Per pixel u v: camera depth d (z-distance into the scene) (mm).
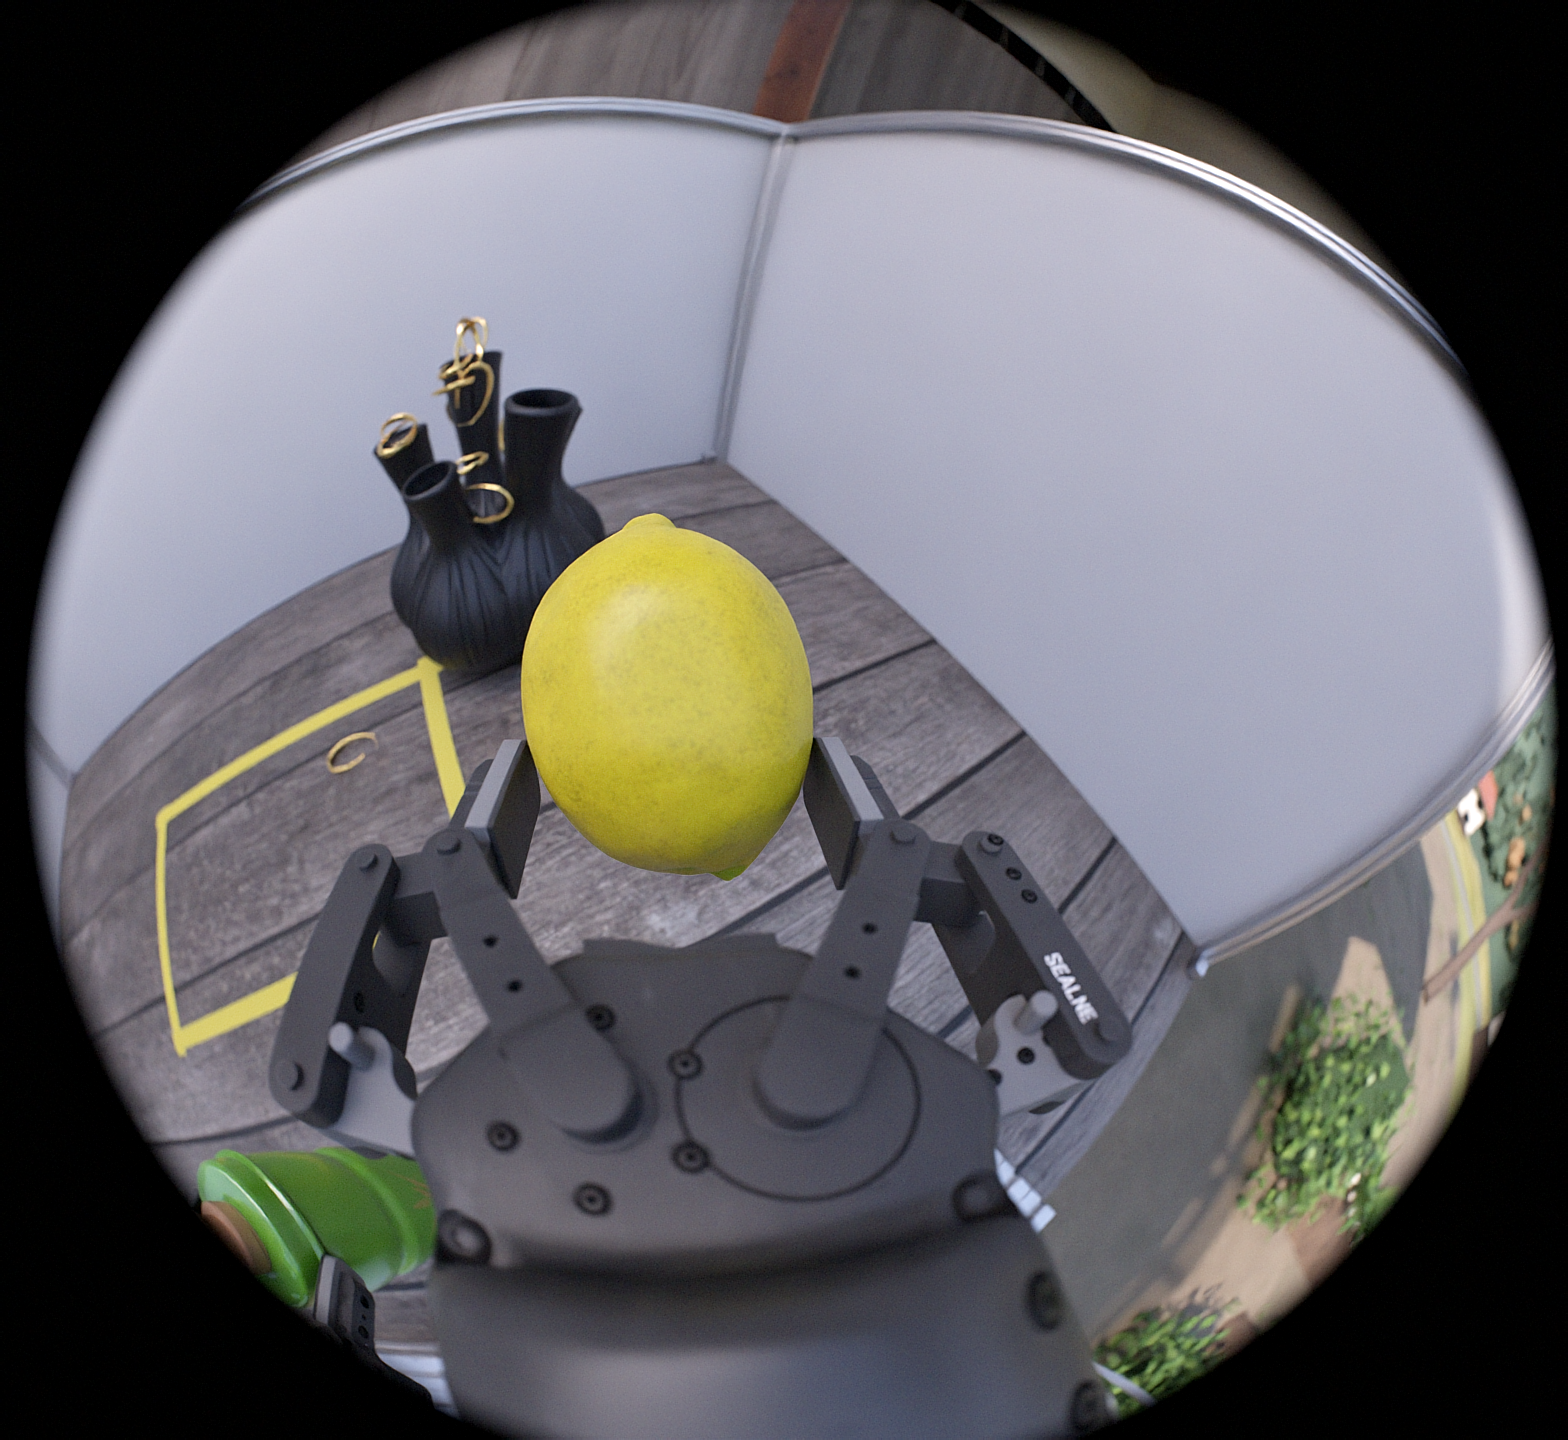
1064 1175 232
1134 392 256
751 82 197
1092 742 436
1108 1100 274
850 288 403
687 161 283
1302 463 166
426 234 202
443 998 248
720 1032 59
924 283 338
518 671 422
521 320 383
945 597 525
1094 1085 284
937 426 428
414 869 76
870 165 265
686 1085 51
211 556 264
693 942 319
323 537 404
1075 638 412
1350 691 192
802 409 563
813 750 134
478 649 347
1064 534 377
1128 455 291
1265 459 193
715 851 112
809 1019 55
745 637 104
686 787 99
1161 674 349
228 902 204
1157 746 374
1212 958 341
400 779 332
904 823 103
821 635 524
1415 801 140
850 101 324
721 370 614
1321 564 186
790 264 438
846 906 75
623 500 627
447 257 248
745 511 655
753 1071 54
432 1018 236
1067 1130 259
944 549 497
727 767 101
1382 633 153
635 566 100
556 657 98
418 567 324
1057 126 104
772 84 208
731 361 594
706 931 326
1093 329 249
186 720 265
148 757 209
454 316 321
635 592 97
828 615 547
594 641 95
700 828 104
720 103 228
